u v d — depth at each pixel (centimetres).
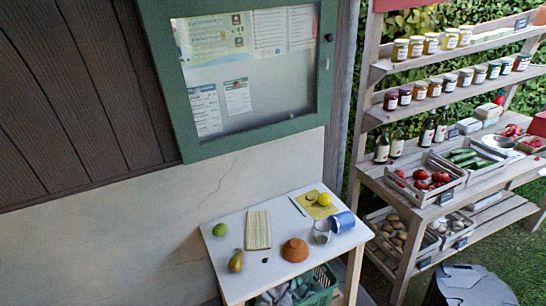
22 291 126.3
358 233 140.8
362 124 174.3
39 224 115.6
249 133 128.3
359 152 185.4
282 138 147.4
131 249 139.4
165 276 157.0
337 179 185.6
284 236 141.0
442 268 171.3
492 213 231.5
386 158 186.0
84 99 101.6
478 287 160.9
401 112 162.1
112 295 147.5
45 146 103.6
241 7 102.6
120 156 116.1
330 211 153.2
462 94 178.7
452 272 168.7
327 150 165.9
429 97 180.7
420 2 147.5
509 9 229.8
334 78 143.8
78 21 91.6
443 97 179.7
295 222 148.1
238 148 129.5
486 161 172.5
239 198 153.9
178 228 145.6
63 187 112.6
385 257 202.1
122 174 120.0
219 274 126.0
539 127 202.6
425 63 156.1
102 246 131.9
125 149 115.7
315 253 132.4
